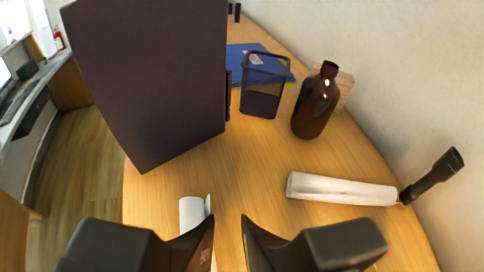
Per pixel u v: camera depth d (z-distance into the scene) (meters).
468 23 0.083
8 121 0.428
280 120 0.338
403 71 0.230
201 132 0.269
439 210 0.178
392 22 0.216
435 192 0.191
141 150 0.210
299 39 0.516
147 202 0.215
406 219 0.214
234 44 0.533
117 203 1.004
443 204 0.172
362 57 0.315
